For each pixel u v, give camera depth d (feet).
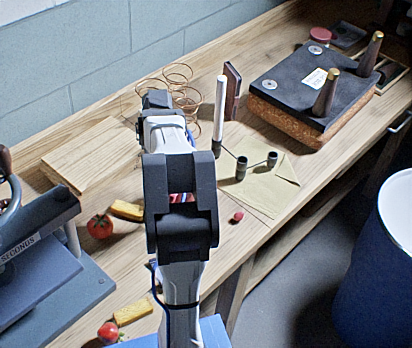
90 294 3.083
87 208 3.642
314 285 6.576
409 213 4.598
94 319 3.062
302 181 4.013
